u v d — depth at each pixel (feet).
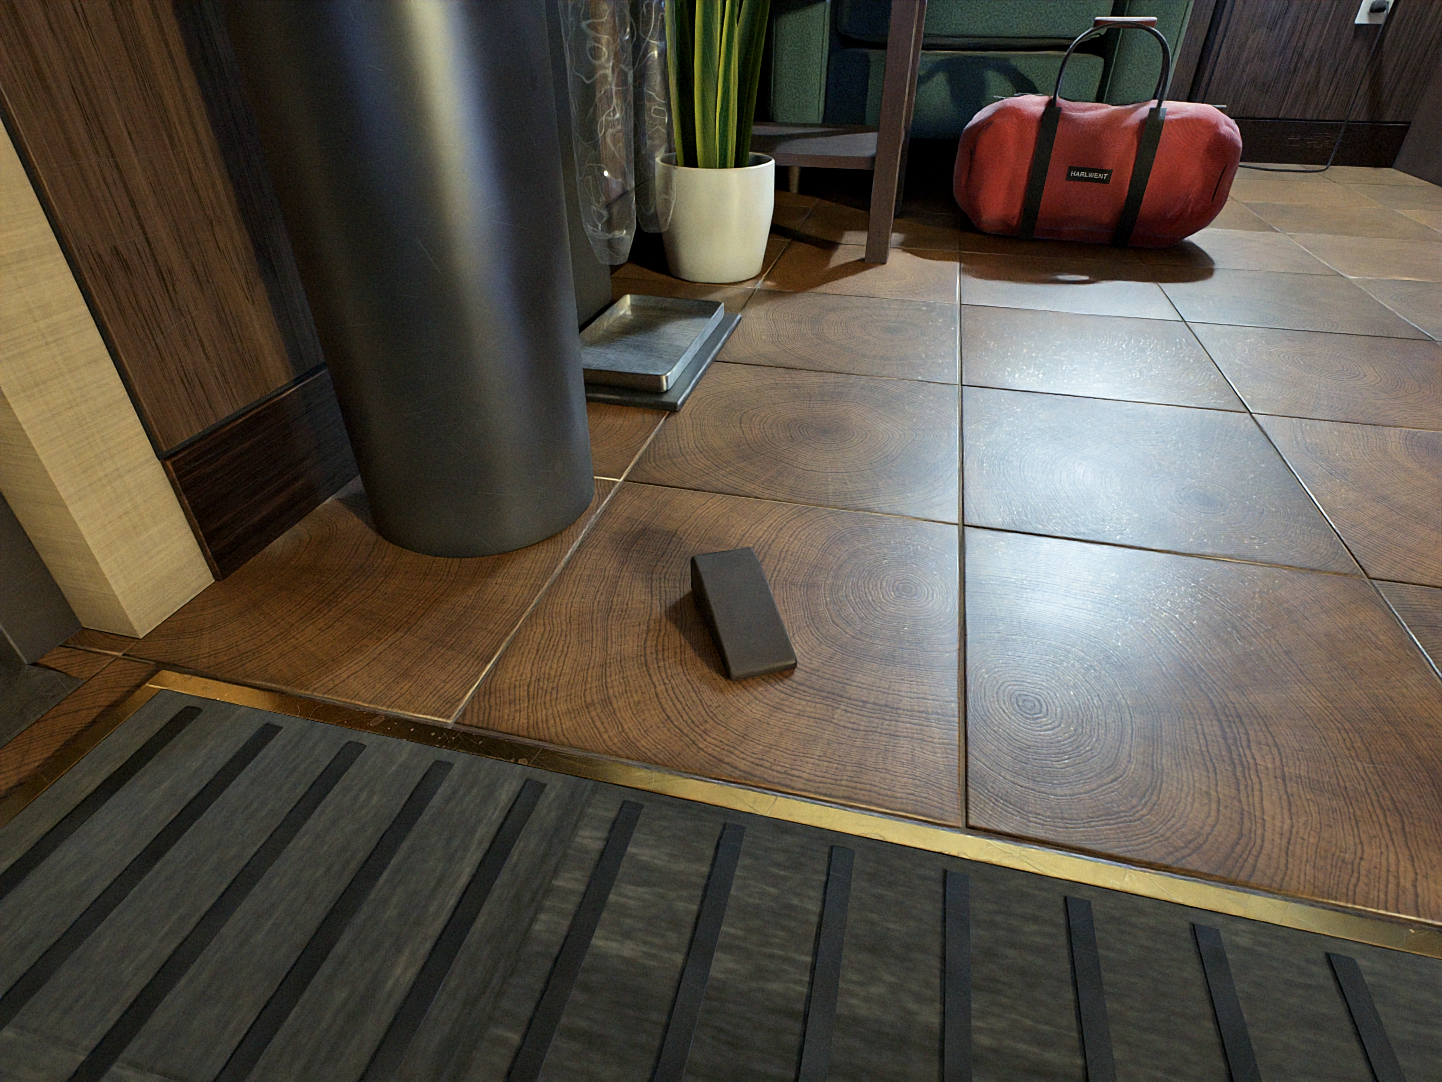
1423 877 1.365
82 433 1.662
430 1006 1.171
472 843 1.400
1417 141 6.973
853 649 1.841
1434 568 2.114
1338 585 2.051
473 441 1.939
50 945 1.247
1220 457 2.629
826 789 1.513
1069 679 1.762
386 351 1.796
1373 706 1.697
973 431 2.782
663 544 2.195
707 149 3.930
